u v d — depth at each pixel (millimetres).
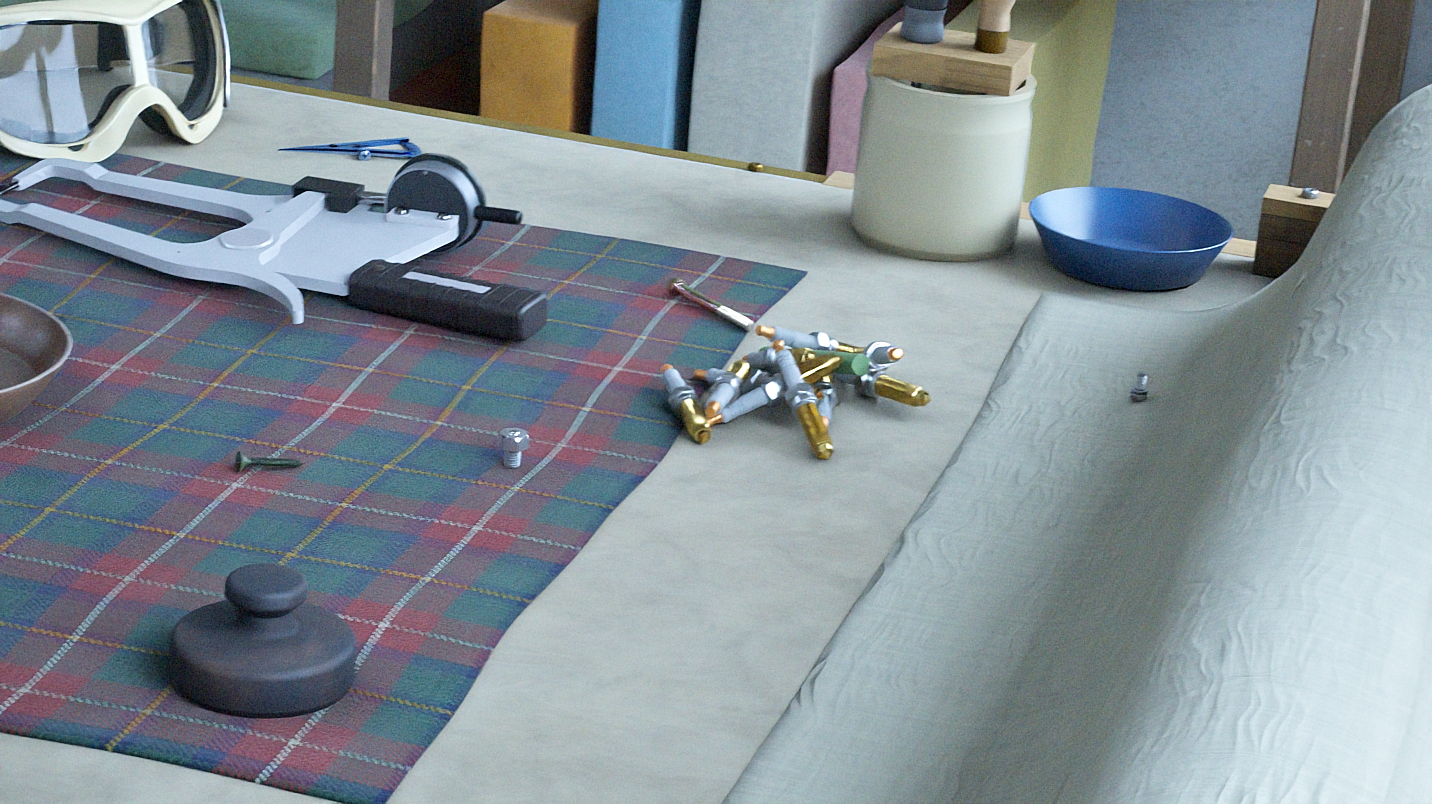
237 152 2024
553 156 2072
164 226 1878
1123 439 1691
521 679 1382
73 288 1770
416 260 1860
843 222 1997
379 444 1603
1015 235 1969
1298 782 988
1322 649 1076
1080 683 1378
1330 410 1296
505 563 1486
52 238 1842
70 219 1837
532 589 1462
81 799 1254
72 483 1528
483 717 1346
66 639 1377
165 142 2030
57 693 1330
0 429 1580
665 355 1752
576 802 1286
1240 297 1929
